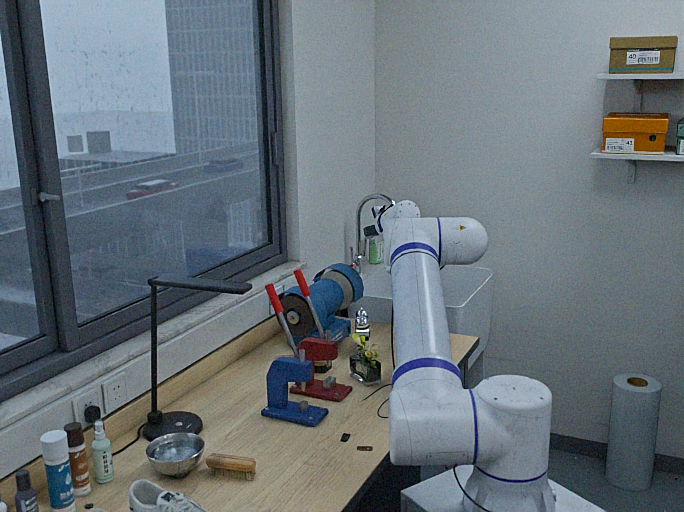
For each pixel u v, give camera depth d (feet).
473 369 11.310
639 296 9.966
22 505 4.929
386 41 10.653
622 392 9.703
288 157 9.003
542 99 9.898
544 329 10.661
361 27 10.277
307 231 9.394
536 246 10.418
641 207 9.681
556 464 10.624
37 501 5.046
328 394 6.954
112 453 6.023
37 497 5.460
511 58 9.946
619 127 8.473
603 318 10.251
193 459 5.599
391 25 10.563
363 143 10.726
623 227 9.841
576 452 10.893
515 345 10.916
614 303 10.135
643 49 8.186
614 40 8.276
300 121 8.948
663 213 9.581
